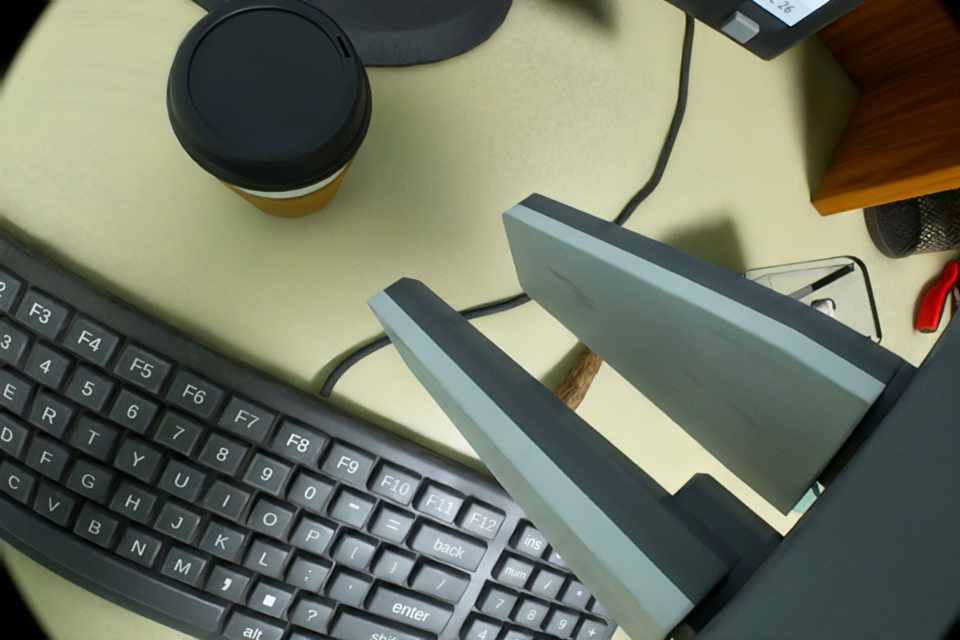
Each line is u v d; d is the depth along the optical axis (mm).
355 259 250
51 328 183
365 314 251
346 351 248
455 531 244
